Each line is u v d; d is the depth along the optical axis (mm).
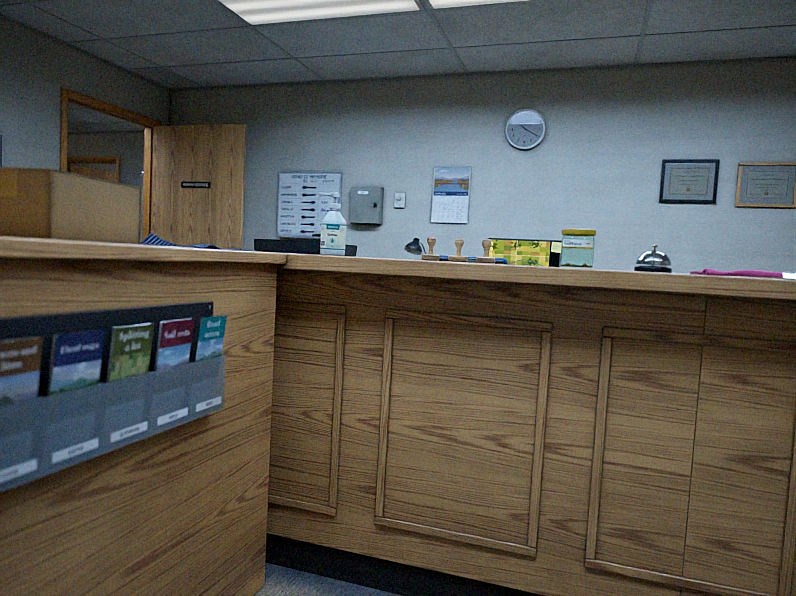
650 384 1434
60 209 1016
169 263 1213
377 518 1673
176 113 5460
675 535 1432
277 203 5148
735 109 4011
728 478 1389
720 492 1396
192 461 1334
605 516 1482
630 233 4260
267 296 1595
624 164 4251
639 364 1440
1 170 1011
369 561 1709
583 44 3866
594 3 3266
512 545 1553
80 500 1037
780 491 1356
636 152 4222
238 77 5001
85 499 1048
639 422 1446
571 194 4377
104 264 1051
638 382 1442
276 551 1808
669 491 1431
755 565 1379
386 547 1677
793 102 3902
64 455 937
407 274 1517
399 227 4818
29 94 4128
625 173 4252
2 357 821
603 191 4305
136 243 1222
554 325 1500
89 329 1022
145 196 5397
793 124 3908
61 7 3713
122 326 1094
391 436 1656
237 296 1458
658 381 1428
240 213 5037
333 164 4979
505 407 1550
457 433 1595
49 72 4264
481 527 1585
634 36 3682
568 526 1512
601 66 4252
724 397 1383
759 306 1352
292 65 4609
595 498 1480
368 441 1680
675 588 1437
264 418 1626
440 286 1591
